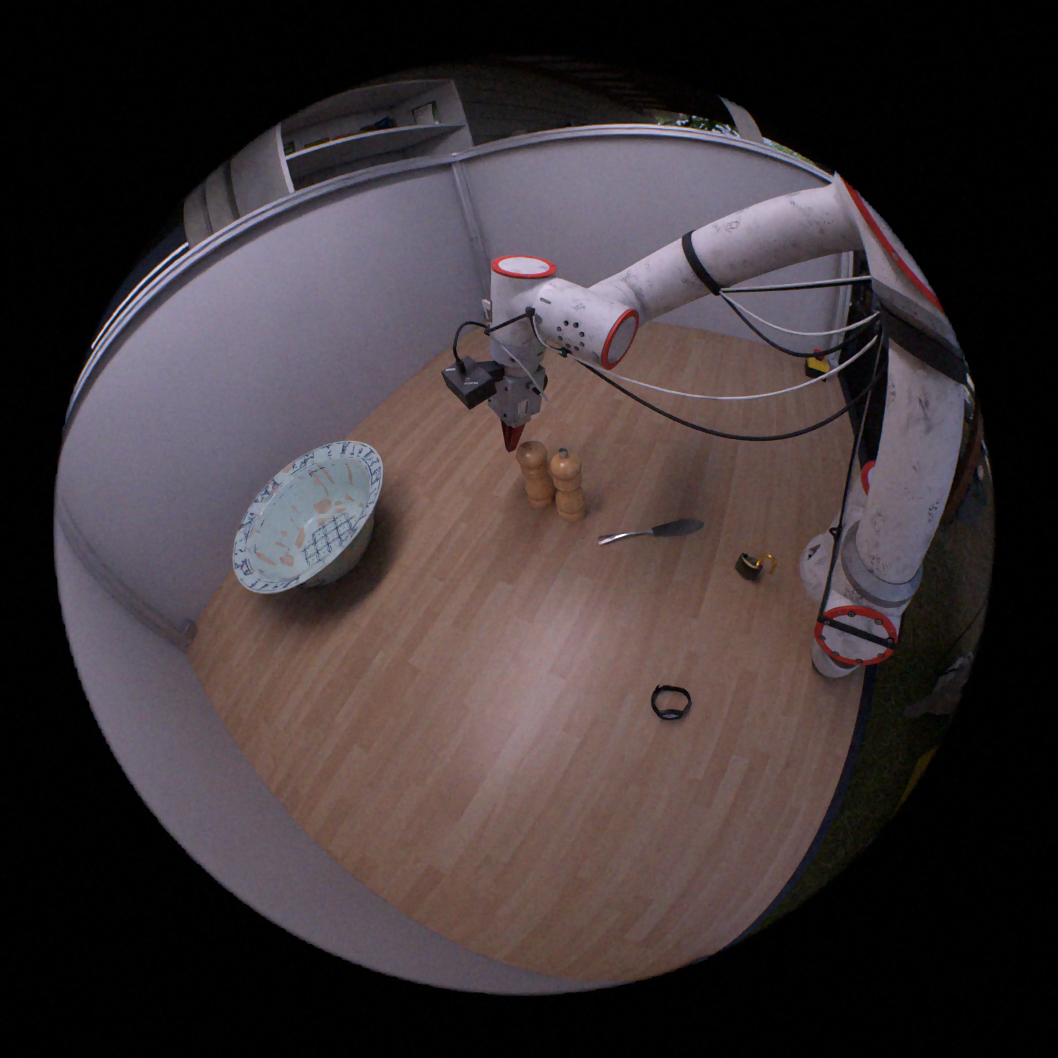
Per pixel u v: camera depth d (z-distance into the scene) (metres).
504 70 0.937
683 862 0.296
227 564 0.751
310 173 0.767
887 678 0.819
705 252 0.287
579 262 1.061
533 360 0.477
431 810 0.398
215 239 0.401
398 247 0.885
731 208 0.659
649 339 1.033
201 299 0.475
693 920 0.221
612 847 0.333
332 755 0.460
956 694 0.363
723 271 0.293
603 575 0.582
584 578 0.585
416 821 0.388
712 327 1.013
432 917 0.282
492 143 0.739
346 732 0.484
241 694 0.543
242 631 0.638
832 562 0.345
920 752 0.497
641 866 0.307
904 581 0.219
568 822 0.367
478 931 0.264
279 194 0.568
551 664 0.509
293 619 0.635
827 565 0.435
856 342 2.203
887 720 0.718
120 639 0.346
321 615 0.631
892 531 0.208
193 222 0.492
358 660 0.562
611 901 0.279
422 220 0.903
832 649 0.326
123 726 0.180
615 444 0.759
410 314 1.040
